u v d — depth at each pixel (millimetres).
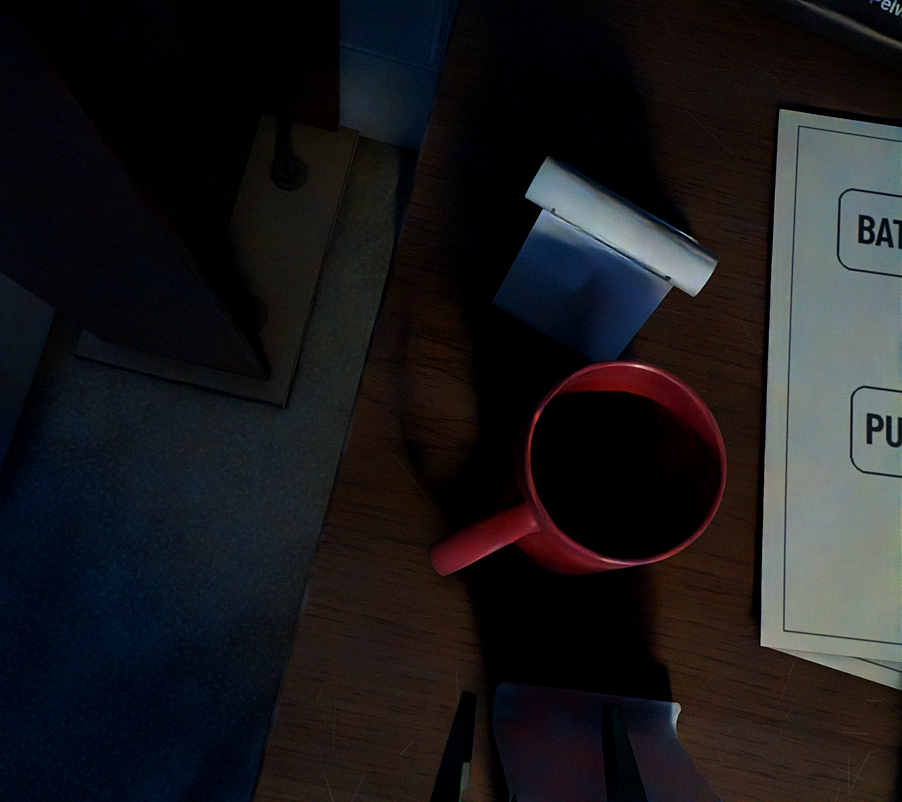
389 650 463
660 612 482
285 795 445
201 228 1101
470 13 533
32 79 381
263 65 1166
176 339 1022
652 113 534
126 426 1198
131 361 1194
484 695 464
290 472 1211
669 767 429
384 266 1277
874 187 538
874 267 529
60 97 393
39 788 1110
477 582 474
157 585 1167
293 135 1275
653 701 460
